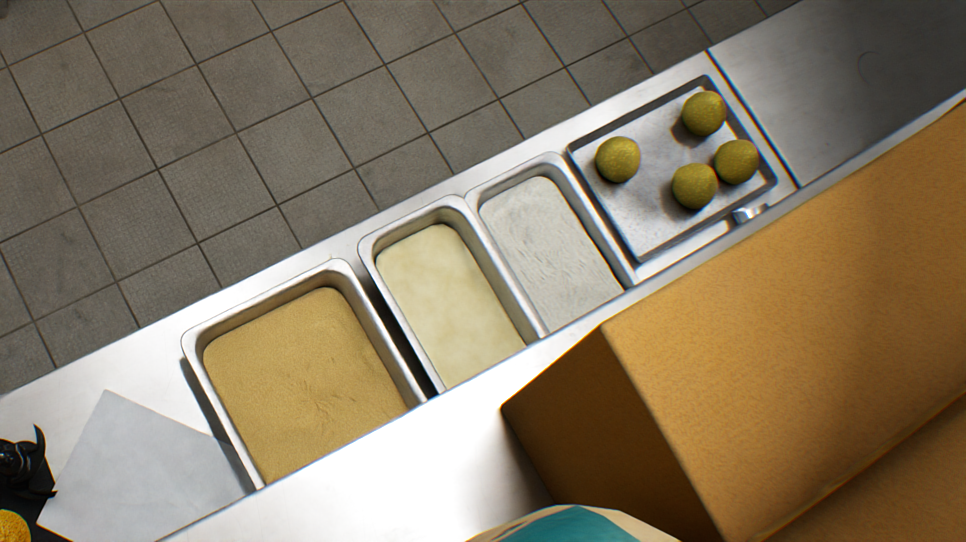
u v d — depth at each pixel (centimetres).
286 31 289.6
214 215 272.4
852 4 192.5
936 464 51.9
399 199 274.5
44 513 160.1
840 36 190.0
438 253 168.5
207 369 165.7
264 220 272.2
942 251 55.9
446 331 164.5
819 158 181.6
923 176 57.4
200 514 160.9
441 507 70.8
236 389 164.9
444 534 70.2
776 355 53.8
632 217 177.3
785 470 51.8
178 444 164.3
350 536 70.1
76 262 267.9
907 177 57.3
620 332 54.2
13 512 152.3
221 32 289.2
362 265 174.0
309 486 71.2
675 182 175.6
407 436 72.3
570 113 283.3
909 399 53.1
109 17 290.3
